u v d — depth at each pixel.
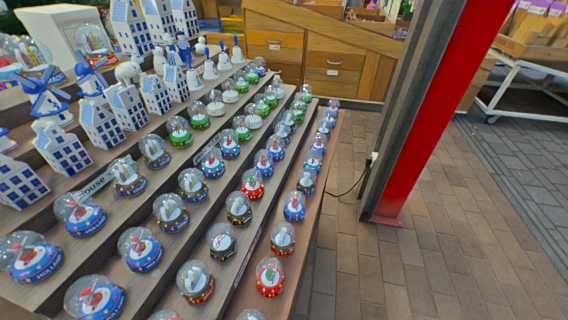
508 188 1.521
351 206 1.371
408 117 0.914
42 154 0.353
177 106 0.558
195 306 0.327
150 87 0.493
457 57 0.758
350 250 1.157
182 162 0.455
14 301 0.264
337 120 0.806
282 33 1.983
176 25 0.780
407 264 1.111
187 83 0.578
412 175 1.086
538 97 2.650
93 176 0.378
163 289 0.337
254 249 0.433
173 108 0.550
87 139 0.442
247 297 0.370
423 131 0.940
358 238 1.209
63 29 0.611
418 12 0.807
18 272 0.269
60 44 0.630
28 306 0.261
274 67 2.180
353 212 1.338
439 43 0.740
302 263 0.415
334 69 2.080
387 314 0.946
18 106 0.403
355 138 1.921
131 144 0.438
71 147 0.359
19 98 0.417
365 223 1.281
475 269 1.098
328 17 1.851
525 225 1.299
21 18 0.614
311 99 0.825
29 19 0.608
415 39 0.843
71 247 0.315
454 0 0.684
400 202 1.207
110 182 0.410
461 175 1.602
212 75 0.685
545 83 2.456
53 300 0.278
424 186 1.511
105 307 0.274
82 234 0.323
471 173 1.619
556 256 1.157
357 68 2.035
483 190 1.496
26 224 0.307
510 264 1.123
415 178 1.093
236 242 0.404
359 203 1.390
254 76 0.757
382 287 1.029
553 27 1.688
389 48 1.890
